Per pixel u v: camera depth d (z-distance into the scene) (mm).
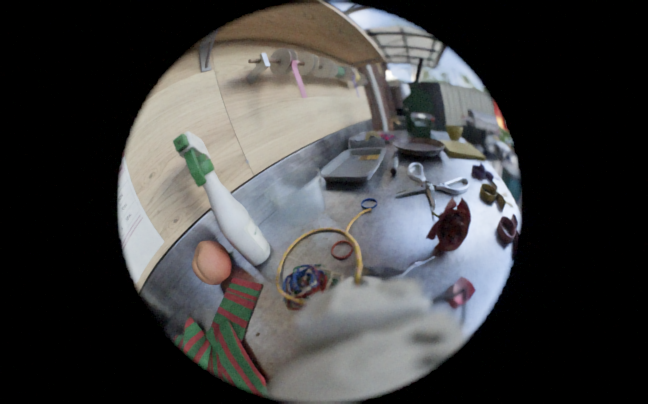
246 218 190
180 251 164
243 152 253
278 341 99
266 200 323
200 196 195
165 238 135
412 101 492
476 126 1215
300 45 267
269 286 170
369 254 172
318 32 197
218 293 168
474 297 54
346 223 235
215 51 104
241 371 50
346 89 532
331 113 464
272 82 258
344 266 169
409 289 51
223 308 139
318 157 450
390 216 214
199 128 167
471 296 57
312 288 138
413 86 431
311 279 146
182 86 97
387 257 158
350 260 174
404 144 473
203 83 133
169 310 101
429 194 208
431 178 254
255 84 226
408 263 139
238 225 172
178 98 104
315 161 441
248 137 254
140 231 85
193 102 136
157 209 122
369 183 318
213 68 130
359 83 508
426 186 226
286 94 301
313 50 323
